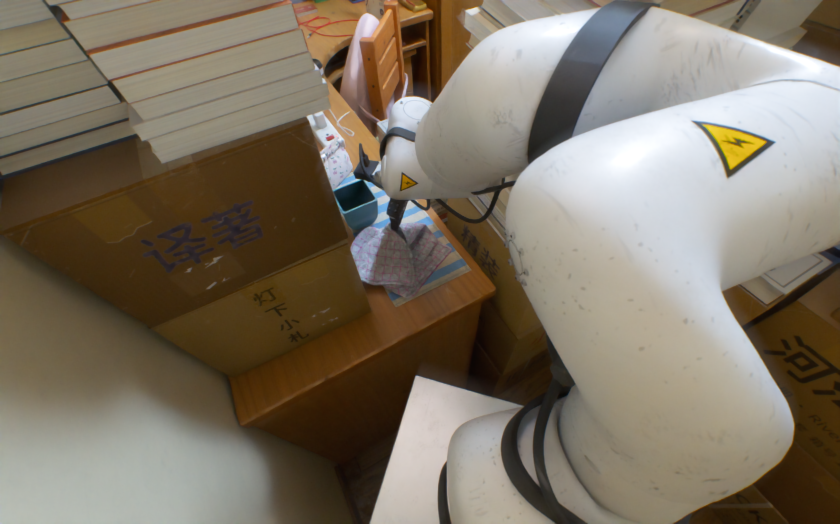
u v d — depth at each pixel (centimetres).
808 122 12.8
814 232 13.2
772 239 12.4
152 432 41.9
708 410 10.8
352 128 112.6
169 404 47.7
